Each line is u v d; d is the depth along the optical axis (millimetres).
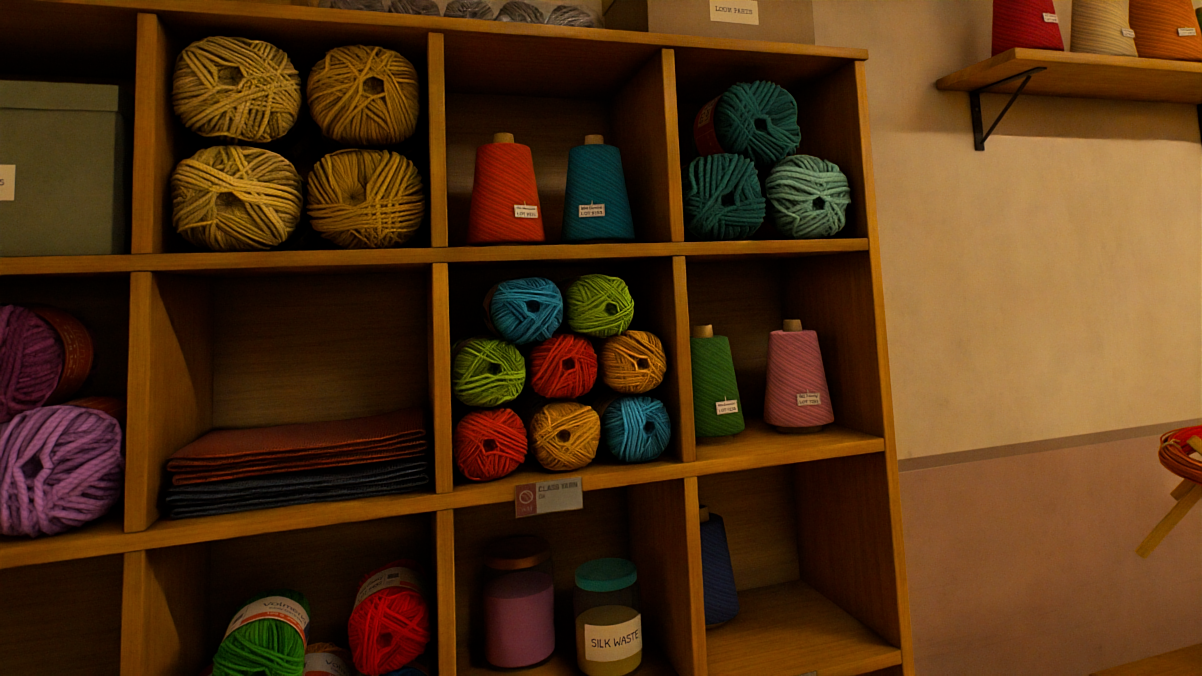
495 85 1092
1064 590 1395
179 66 795
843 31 1382
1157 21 1462
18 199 726
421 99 895
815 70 1087
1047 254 1477
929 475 1330
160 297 771
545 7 1200
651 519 1019
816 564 1160
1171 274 1581
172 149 818
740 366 1218
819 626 1038
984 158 1454
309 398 1009
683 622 904
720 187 961
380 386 1040
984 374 1394
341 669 841
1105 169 1555
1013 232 1456
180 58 807
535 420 879
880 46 1405
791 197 999
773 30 1050
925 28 1445
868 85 1386
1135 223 1564
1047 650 1367
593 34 916
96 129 753
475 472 838
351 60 842
